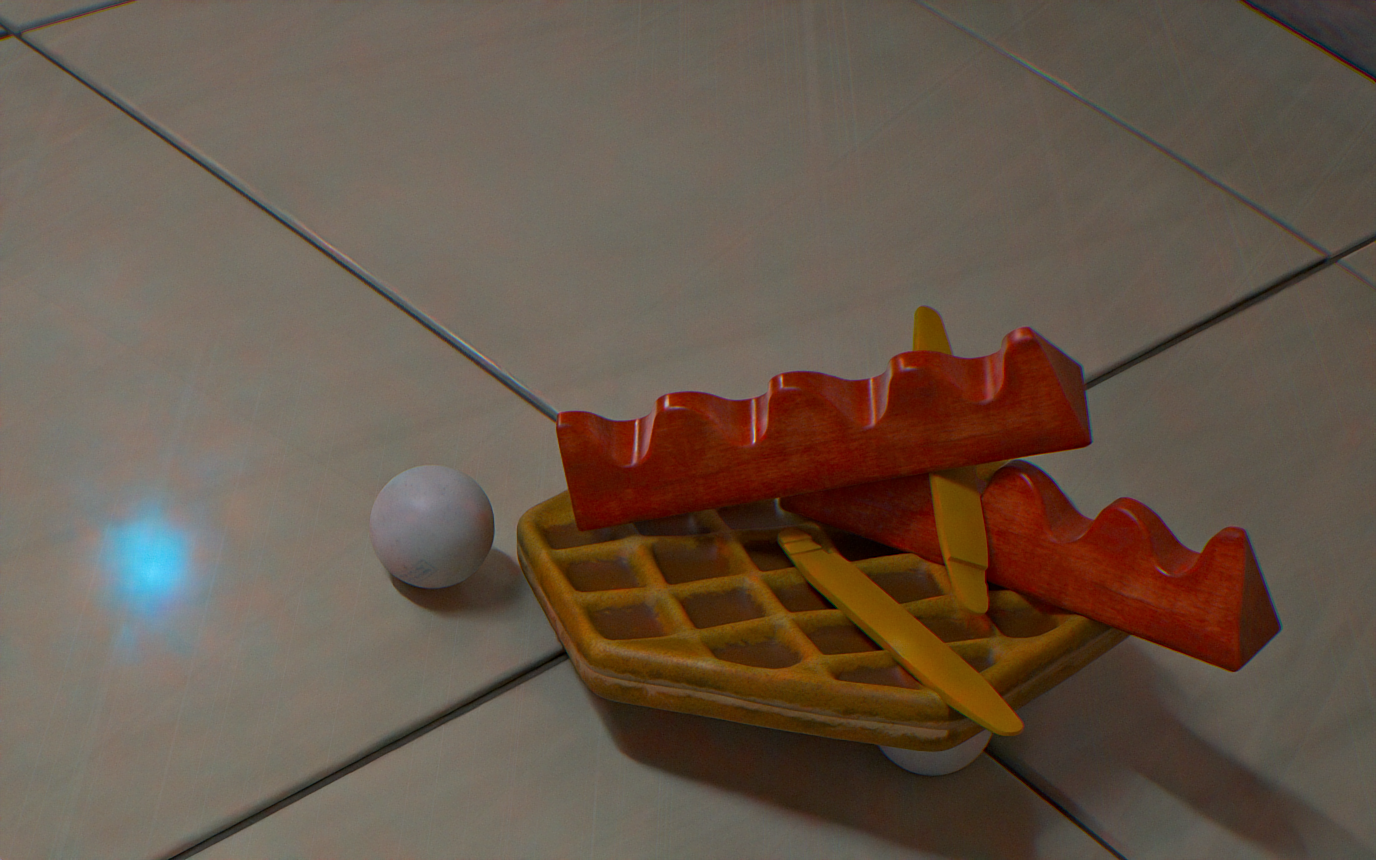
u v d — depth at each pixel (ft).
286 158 3.090
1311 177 3.495
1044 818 2.421
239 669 2.418
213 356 2.771
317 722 2.381
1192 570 2.239
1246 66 3.736
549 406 2.788
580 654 2.341
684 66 3.413
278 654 2.440
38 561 2.492
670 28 3.492
